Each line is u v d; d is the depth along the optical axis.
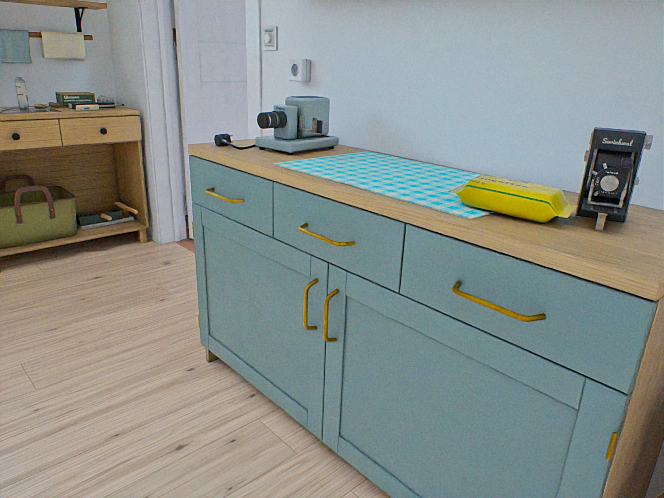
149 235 3.029
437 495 1.083
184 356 1.865
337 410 1.275
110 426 1.504
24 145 2.376
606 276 0.722
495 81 1.241
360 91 1.570
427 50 1.363
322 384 1.299
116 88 2.954
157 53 2.632
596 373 0.764
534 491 0.899
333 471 1.371
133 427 1.503
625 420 0.767
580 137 1.123
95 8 2.697
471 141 1.324
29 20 2.594
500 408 0.915
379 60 1.490
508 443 0.918
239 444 1.453
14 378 1.704
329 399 1.290
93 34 2.809
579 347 0.775
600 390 0.765
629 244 0.811
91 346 1.905
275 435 1.493
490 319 0.883
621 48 1.028
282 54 1.804
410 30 1.389
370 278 1.084
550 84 1.146
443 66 1.338
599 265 0.726
